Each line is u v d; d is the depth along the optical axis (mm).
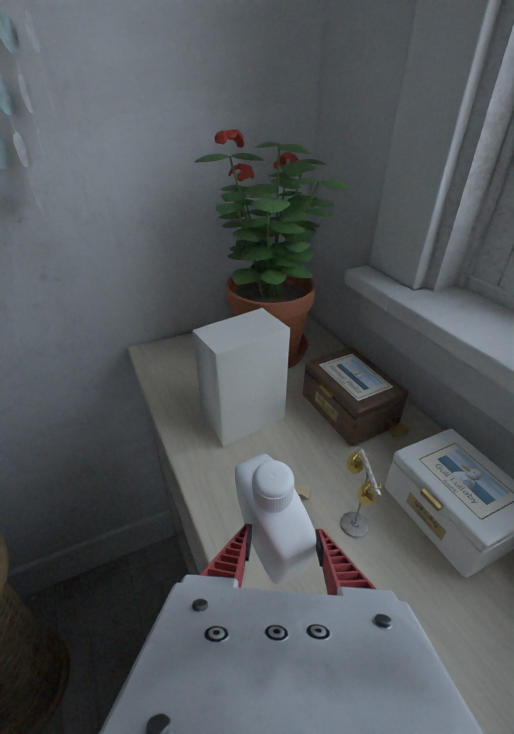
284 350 485
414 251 508
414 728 102
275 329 468
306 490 445
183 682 113
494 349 412
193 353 690
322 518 434
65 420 757
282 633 137
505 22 364
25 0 438
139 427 846
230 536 418
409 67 446
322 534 258
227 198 518
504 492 383
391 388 510
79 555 969
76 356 695
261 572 388
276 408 538
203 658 123
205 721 101
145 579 1000
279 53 573
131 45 497
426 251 498
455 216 462
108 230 605
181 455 506
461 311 477
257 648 129
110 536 981
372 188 571
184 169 604
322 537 253
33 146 510
